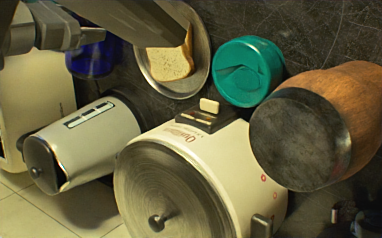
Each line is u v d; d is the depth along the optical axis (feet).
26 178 3.671
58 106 3.198
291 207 2.313
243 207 1.888
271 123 1.519
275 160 1.559
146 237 2.277
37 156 2.499
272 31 2.042
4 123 2.935
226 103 2.378
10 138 2.987
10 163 3.090
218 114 2.145
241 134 2.099
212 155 1.924
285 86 1.538
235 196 1.870
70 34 2.339
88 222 3.099
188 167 1.890
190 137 1.989
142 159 2.077
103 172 2.706
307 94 1.436
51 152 2.444
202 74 2.417
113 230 3.010
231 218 1.857
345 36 1.819
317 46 1.917
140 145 2.072
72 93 3.265
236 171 1.932
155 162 2.014
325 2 1.828
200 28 2.319
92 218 3.141
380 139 1.527
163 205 2.077
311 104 1.399
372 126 1.461
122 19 0.392
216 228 1.886
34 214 3.203
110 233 2.981
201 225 1.938
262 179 2.014
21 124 3.008
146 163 2.062
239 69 2.004
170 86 2.623
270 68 1.898
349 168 1.456
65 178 2.801
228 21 2.191
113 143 2.665
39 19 2.276
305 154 1.453
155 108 2.794
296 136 1.457
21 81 2.939
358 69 1.673
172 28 0.411
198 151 1.915
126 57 2.820
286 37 2.003
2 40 0.229
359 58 1.810
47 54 3.126
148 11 0.377
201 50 2.365
